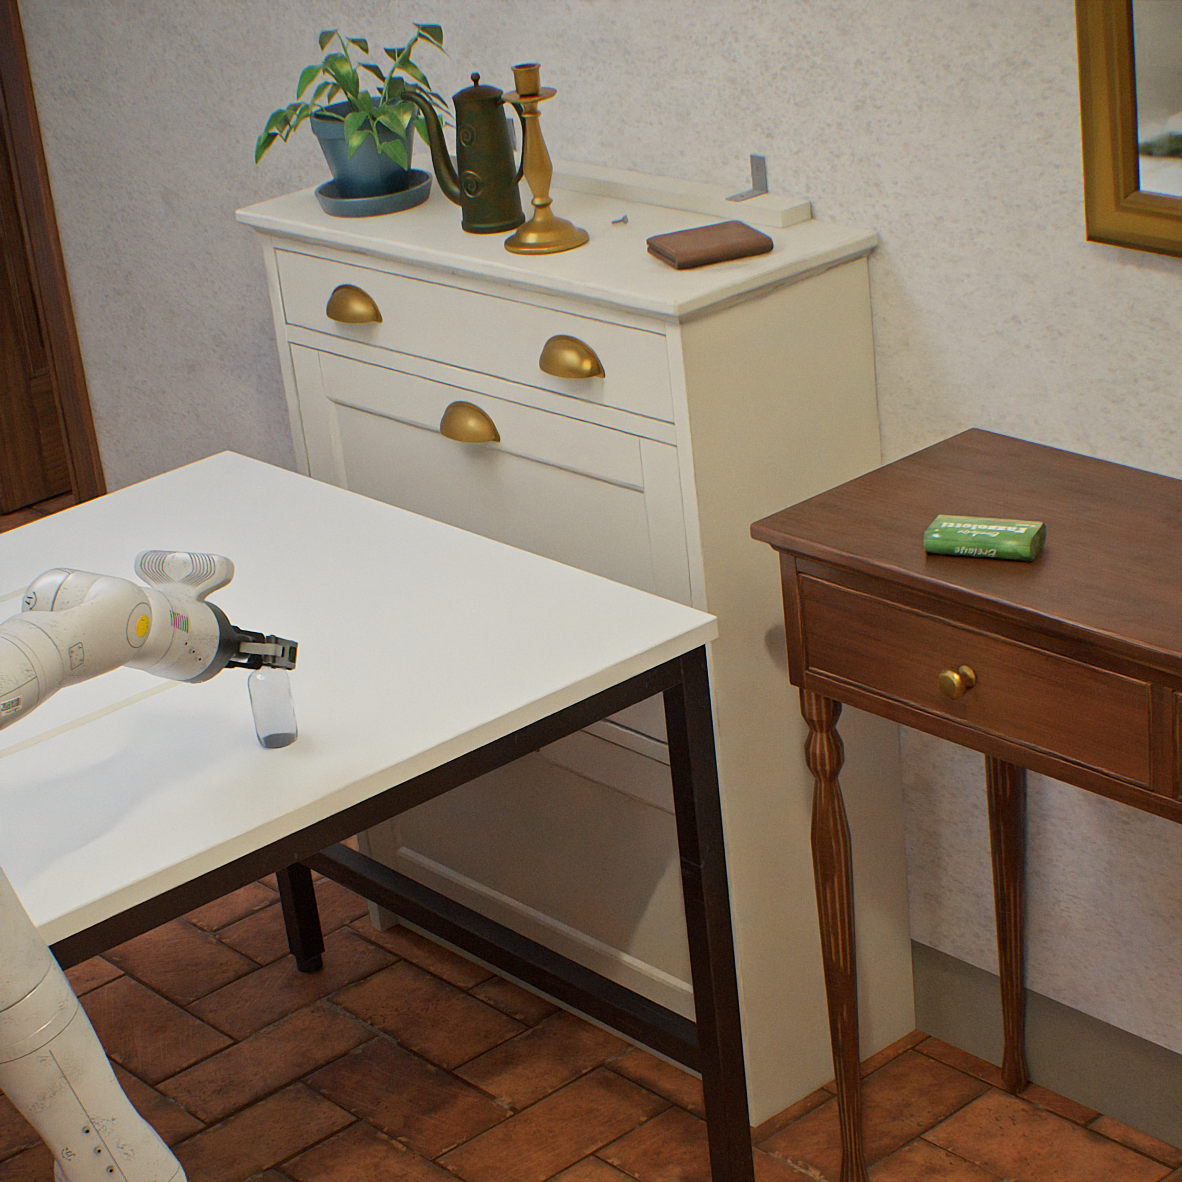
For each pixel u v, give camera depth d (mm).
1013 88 2604
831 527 2609
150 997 3579
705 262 2763
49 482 5430
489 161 2949
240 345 3929
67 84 4040
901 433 2920
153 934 3737
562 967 3098
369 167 3105
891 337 2875
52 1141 2040
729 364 2764
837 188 2851
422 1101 3275
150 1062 3428
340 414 3276
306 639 2742
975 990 3176
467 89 2938
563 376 2844
